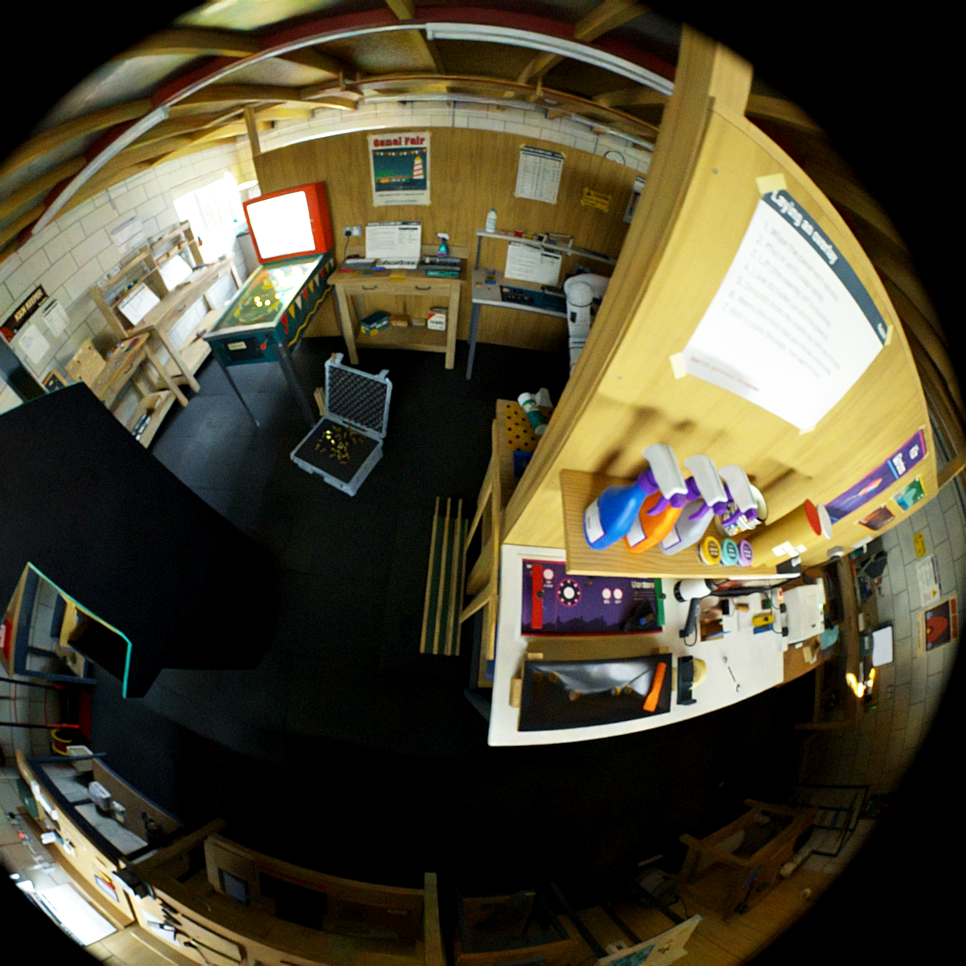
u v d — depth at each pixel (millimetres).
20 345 667
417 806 1242
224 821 1056
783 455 362
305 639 1641
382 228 1737
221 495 2028
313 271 1687
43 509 374
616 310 303
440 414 2326
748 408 313
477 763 1358
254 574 1549
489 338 2681
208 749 1287
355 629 1677
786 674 695
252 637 1516
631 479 559
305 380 2510
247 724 1396
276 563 1828
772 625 759
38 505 356
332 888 806
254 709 1442
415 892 836
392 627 1687
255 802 1172
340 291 1918
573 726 673
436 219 1684
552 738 702
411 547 1887
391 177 1374
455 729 1447
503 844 1108
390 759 1368
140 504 750
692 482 337
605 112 606
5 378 316
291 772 1294
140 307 1765
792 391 240
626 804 1145
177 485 929
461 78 588
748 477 458
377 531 1927
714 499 291
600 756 1325
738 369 265
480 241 1776
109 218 909
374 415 1936
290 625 1671
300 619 1689
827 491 387
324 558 1849
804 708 1094
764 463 404
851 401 167
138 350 1663
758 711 1243
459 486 2064
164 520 873
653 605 855
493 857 1067
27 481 316
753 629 775
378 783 1301
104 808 682
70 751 830
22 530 305
